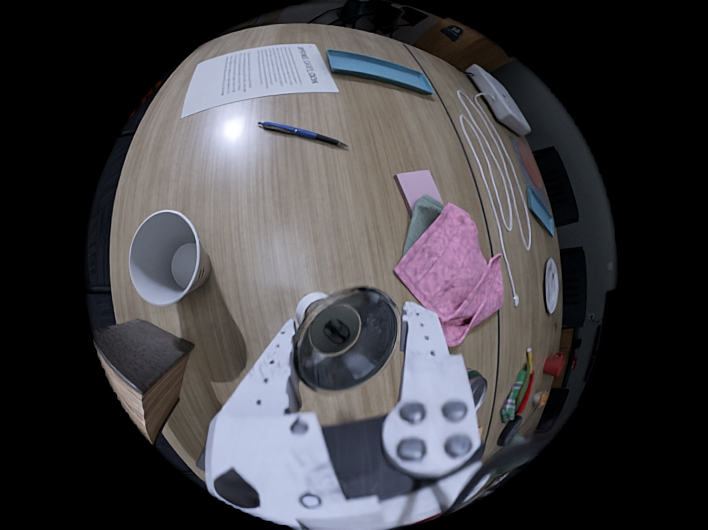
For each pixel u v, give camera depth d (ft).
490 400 1.276
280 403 0.174
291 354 0.258
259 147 0.841
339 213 0.950
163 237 0.542
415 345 0.248
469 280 1.067
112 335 0.300
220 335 0.729
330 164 0.956
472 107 1.583
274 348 0.263
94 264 1.688
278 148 0.873
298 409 0.229
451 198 1.221
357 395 0.903
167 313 0.649
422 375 0.164
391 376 0.972
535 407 1.796
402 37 4.114
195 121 0.718
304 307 0.350
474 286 1.099
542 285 1.722
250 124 0.828
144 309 0.602
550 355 1.892
